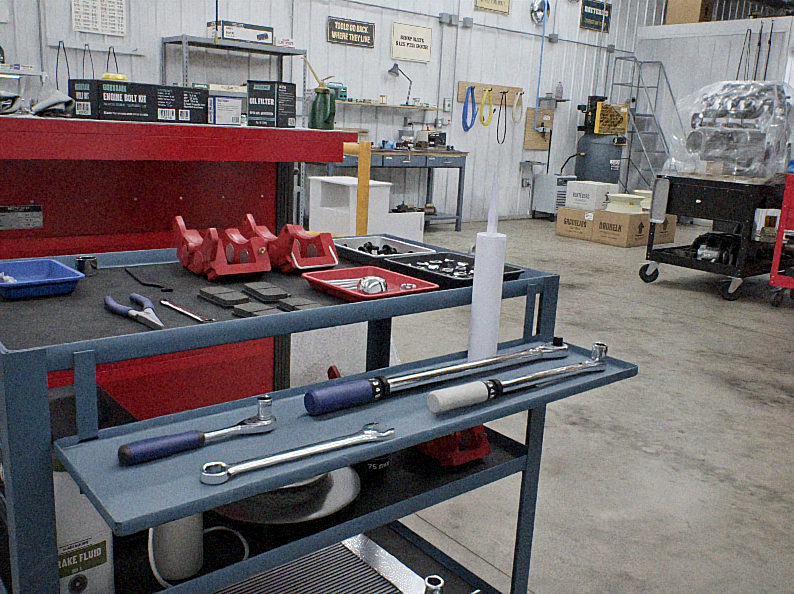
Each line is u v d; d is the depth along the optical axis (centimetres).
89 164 195.8
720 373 384.7
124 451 81.6
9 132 151.3
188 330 93.5
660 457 279.7
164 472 81.6
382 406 104.1
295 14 728.2
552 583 198.0
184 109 181.3
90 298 115.3
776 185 553.9
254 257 134.5
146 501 75.4
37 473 84.6
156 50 648.0
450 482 139.7
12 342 92.2
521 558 152.3
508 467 143.6
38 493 85.2
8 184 184.3
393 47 810.4
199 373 229.8
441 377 112.2
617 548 216.5
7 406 81.0
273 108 195.4
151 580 105.7
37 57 589.6
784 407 340.2
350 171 810.4
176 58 661.5
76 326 100.3
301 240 150.3
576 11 996.4
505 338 427.0
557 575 201.7
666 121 1074.3
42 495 85.5
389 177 847.2
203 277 134.4
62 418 113.4
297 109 751.7
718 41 1003.1
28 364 81.5
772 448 293.6
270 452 87.9
